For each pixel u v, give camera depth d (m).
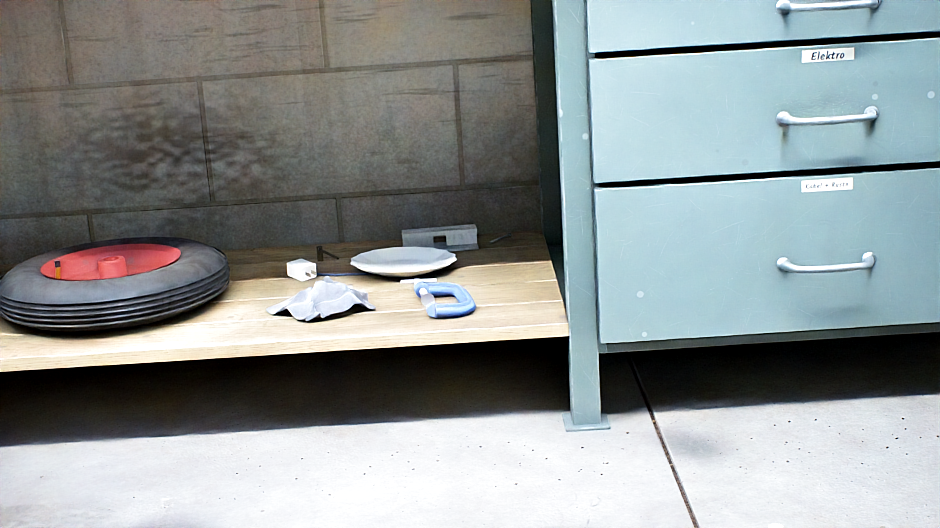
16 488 1.992
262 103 2.628
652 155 1.953
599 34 1.906
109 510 1.897
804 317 2.021
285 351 2.047
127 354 2.045
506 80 2.623
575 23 1.919
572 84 1.942
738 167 1.959
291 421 2.188
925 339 2.382
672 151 1.951
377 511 1.841
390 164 2.663
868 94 1.933
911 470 1.861
